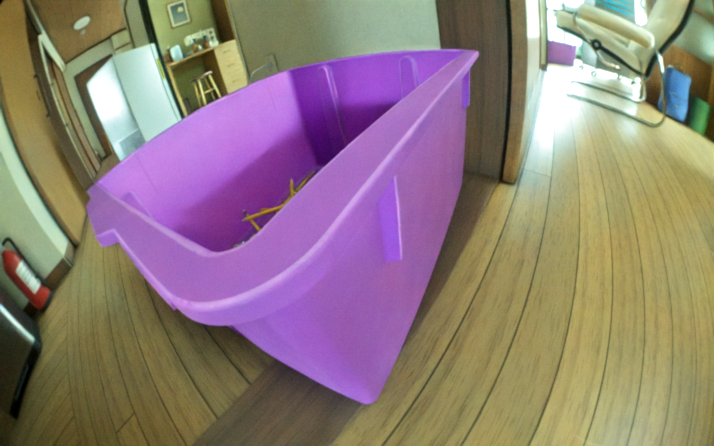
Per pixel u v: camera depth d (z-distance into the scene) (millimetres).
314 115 596
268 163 553
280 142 573
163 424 231
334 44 633
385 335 213
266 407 262
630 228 350
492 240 412
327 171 85
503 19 313
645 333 207
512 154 467
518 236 406
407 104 129
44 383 214
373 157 87
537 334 276
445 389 256
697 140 584
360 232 126
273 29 702
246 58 877
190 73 2546
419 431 224
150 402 256
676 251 268
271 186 574
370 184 76
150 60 1247
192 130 374
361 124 559
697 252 237
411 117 112
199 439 220
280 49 751
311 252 58
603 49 704
